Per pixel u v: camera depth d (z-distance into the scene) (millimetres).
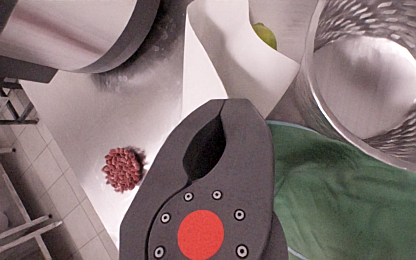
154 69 341
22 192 1929
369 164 240
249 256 67
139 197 92
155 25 335
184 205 85
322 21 150
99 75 387
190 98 254
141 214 86
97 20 249
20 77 322
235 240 72
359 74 237
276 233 82
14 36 221
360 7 173
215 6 285
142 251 75
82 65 312
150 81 346
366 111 237
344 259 257
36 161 1819
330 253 262
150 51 342
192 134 115
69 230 1721
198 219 79
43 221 1740
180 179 94
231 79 262
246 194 83
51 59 278
